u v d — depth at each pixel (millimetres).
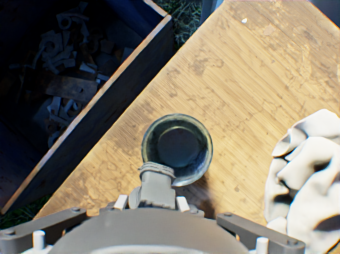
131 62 601
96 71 994
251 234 139
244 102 337
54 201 346
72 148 701
